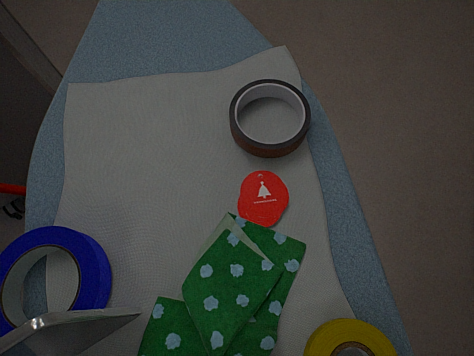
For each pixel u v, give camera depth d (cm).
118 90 42.9
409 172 132.7
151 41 46.4
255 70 44.0
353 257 35.2
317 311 33.2
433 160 134.4
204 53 45.4
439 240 122.7
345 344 30.2
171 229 36.6
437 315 113.5
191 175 38.8
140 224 36.8
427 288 116.7
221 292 31.8
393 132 139.3
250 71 44.0
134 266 35.2
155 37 46.6
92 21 48.0
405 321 113.0
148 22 47.7
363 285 34.1
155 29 47.2
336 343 30.2
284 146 37.0
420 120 141.2
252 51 45.4
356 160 135.0
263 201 36.7
